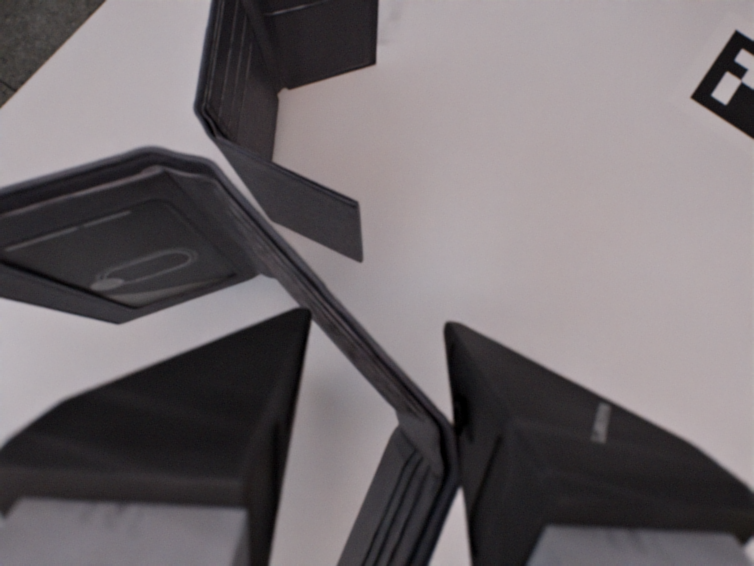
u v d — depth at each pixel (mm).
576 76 300
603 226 281
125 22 295
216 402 55
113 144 279
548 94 297
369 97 291
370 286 268
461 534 244
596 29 307
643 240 280
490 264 273
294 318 93
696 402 262
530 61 301
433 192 281
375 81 294
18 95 283
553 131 292
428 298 268
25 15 1236
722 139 295
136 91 286
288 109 288
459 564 242
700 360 267
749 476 256
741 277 278
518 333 266
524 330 267
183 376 61
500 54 301
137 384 57
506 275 272
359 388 257
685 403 262
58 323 258
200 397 56
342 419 253
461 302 268
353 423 253
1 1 1241
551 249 277
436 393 258
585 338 267
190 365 65
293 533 242
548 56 302
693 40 308
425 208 279
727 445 258
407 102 292
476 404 74
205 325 260
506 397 66
